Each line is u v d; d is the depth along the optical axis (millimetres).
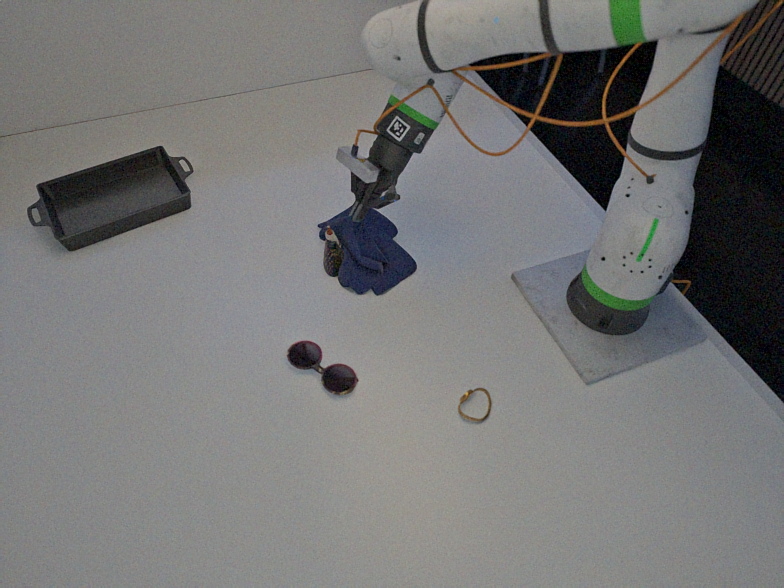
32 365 973
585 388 971
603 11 654
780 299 2104
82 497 831
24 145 1366
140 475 854
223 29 1396
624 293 946
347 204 1259
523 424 925
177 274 1114
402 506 834
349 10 1481
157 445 885
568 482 864
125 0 1267
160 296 1077
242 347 1007
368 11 1503
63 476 850
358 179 1074
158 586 758
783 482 873
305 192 1281
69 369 969
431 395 955
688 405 955
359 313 1063
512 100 2932
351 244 1075
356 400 945
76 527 804
